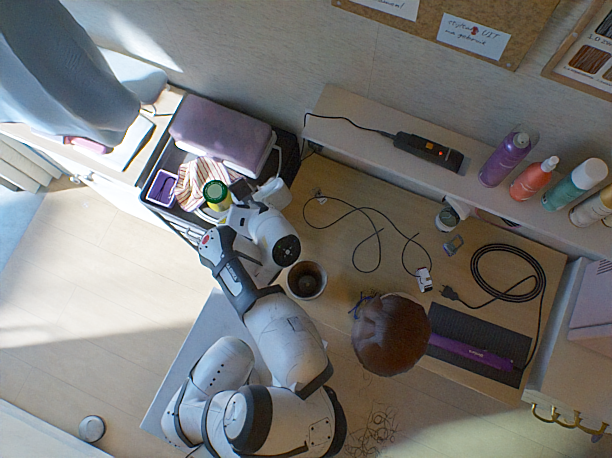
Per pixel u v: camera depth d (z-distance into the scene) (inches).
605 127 36.27
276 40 43.93
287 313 36.23
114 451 82.86
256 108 59.14
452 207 55.15
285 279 59.29
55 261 90.96
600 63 30.60
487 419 83.16
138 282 89.77
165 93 61.59
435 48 36.20
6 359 86.80
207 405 39.04
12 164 83.88
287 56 45.63
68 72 38.15
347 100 45.73
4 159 81.74
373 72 42.30
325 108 45.57
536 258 59.41
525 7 28.82
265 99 55.88
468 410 83.57
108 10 51.68
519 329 57.43
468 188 43.49
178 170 60.47
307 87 49.41
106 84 41.47
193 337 58.44
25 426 79.35
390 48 38.37
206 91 60.62
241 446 30.78
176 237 91.70
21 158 85.30
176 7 45.69
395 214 61.01
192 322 87.89
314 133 44.99
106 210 93.18
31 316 88.57
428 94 41.90
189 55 53.60
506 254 59.59
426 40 35.81
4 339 87.65
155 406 56.62
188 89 62.36
